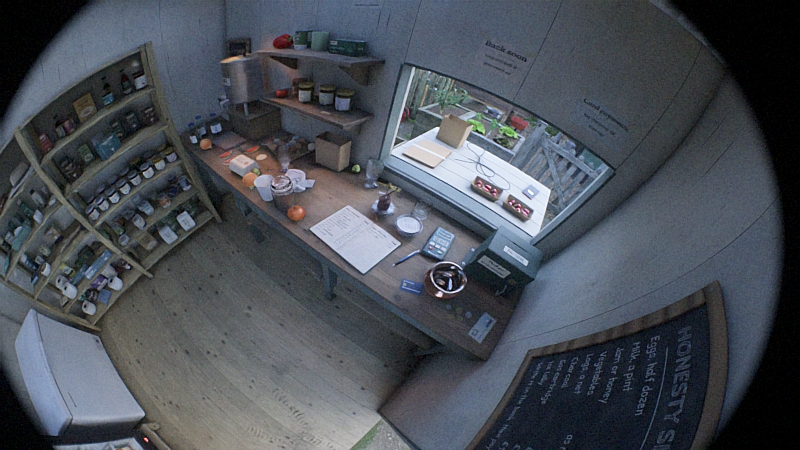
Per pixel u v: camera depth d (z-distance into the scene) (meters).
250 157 1.198
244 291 1.634
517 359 0.609
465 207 1.058
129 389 0.916
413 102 3.301
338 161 1.141
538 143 2.138
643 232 0.392
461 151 1.342
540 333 0.607
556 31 0.320
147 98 0.846
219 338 1.395
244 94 1.006
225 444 0.939
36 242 0.479
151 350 1.180
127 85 0.616
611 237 0.542
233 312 1.527
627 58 0.239
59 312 0.629
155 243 1.489
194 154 1.189
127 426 0.637
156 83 0.683
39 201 0.408
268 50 0.737
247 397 1.204
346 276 0.958
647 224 0.385
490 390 0.589
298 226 0.984
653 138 0.347
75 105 0.378
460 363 0.966
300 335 1.533
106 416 0.464
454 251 1.031
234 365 1.312
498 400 0.511
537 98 0.533
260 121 1.204
